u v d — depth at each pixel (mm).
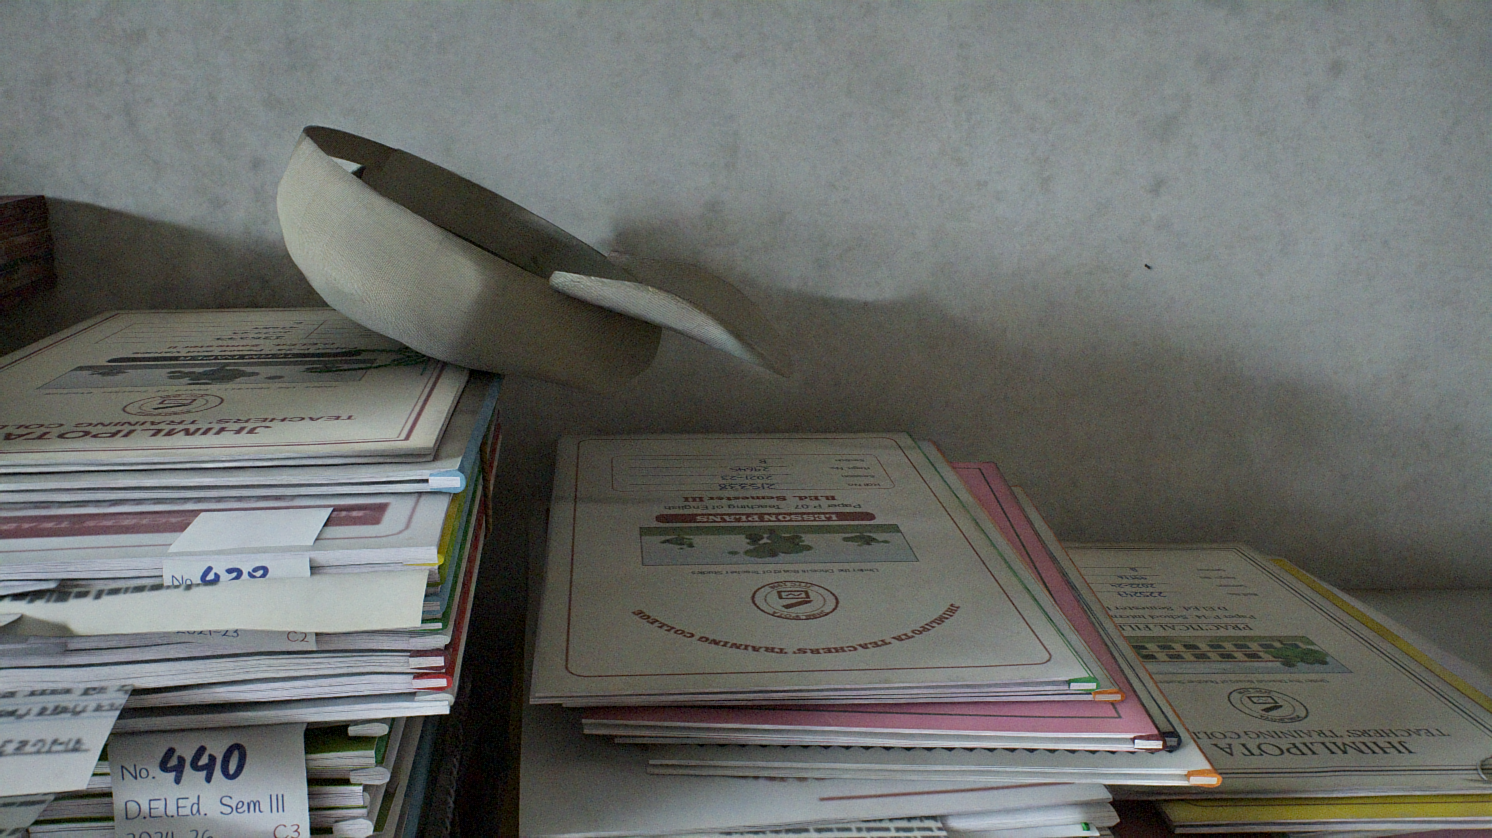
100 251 674
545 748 460
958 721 451
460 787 619
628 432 745
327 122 673
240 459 406
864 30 701
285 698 365
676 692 445
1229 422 803
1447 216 786
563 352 530
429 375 515
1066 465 794
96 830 365
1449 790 509
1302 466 820
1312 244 777
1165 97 738
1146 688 493
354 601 343
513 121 687
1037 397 778
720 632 488
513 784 524
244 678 361
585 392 735
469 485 465
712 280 655
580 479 651
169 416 449
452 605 377
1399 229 783
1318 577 845
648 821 420
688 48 690
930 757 454
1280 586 726
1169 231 761
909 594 528
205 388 493
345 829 371
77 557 347
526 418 734
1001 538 605
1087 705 464
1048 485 796
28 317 678
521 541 754
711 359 741
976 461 784
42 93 648
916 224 736
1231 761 520
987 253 748
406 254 488
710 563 552
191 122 663
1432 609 811
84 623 334
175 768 359
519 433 736
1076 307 766
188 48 653
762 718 449
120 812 359
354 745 371
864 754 454
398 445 412
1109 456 797
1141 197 752
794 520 605
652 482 650
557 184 700
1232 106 745
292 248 513
